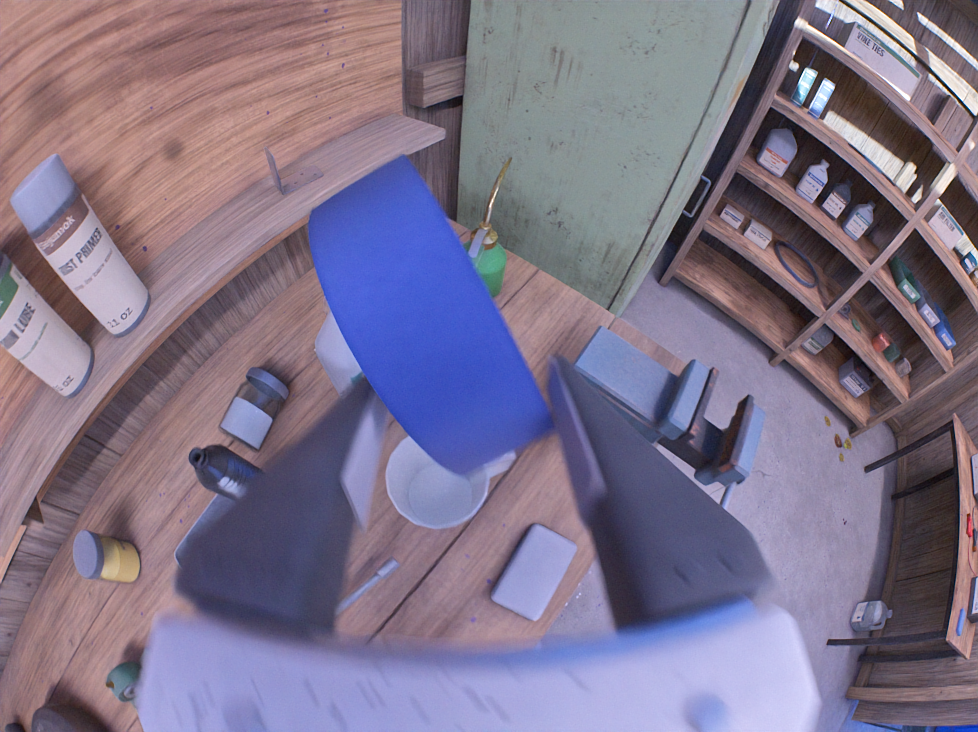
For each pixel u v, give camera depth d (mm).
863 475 1458
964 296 815
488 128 604
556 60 434
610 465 77
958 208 664
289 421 468
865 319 1389
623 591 56
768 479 1423
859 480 1440
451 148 729
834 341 1757
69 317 235
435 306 86
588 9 342
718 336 1826
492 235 523
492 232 527
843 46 573
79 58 95
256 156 373
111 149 194
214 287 436
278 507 61
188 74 219
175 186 296
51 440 191
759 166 1230
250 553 51
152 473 391
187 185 311
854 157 815
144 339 273
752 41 258
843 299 1225
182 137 266
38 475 171
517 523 437
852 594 1089
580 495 84
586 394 100
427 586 387
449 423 97
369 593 373
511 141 600
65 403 215
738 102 1298
